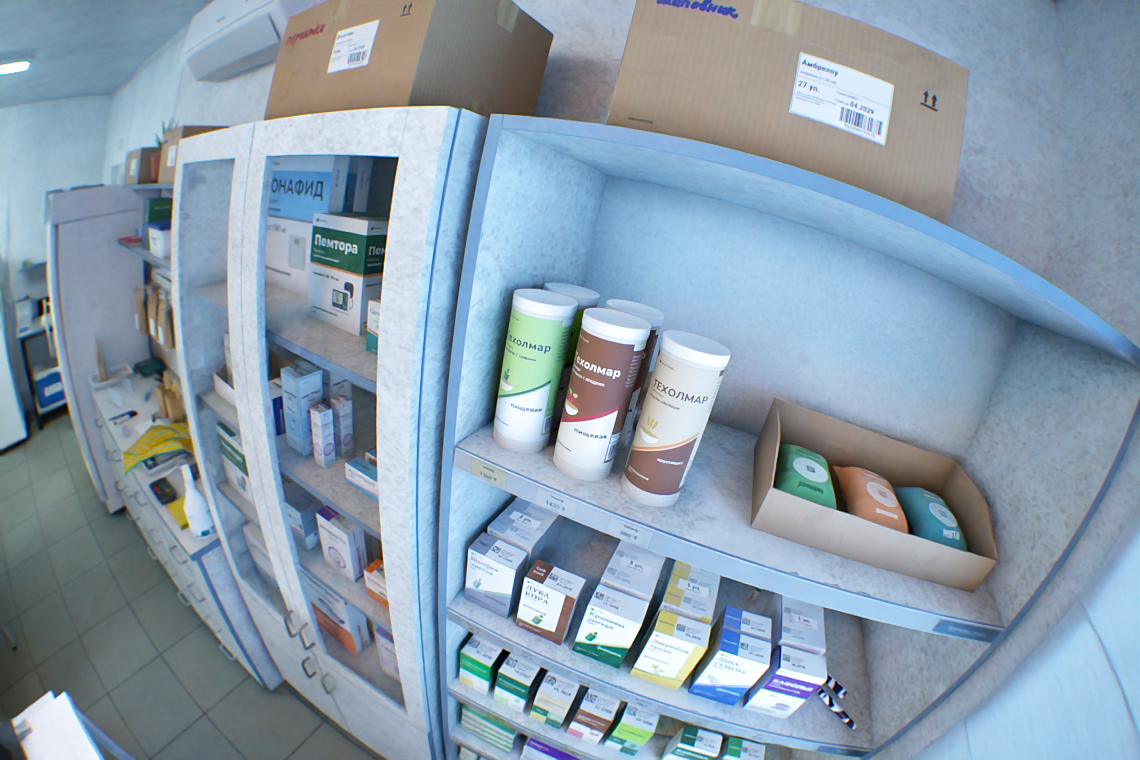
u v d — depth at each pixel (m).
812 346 0.667
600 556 0.841
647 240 0.714
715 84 0.354
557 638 0.622
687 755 0.629
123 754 0.364
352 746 1.172
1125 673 0.104
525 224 0.511
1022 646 0.301
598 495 0.498
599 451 0.505
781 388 0.705
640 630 0.683
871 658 0.627
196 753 0.792
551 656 0.602
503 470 0.506
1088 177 0.316
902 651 0.543
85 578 1.100
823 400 0.684
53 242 0.911
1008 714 0.247
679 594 0.620
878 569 0.440
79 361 1.239
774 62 0.328
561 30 0.653
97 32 0.610
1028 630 0.305
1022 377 0.473
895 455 0.606
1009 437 0.477
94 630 0.918
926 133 0.300
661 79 0.367
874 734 0.475
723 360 0.437
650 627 0.624
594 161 0.541
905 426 0.639
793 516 0.467
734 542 0.460
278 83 0.510
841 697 0.554
